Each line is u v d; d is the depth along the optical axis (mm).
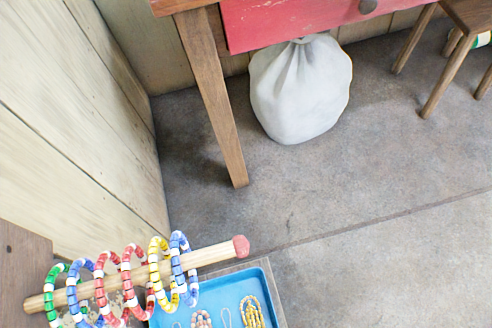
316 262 1062
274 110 1062
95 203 637
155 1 493
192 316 679
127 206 801
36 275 381
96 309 536
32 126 501
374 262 1047
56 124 573
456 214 1081
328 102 1070
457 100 1243
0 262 333
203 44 606
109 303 584
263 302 690
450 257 1032
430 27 1389
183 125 1308
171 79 1309
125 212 774
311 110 1069
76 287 351
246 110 1309
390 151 1187
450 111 1228
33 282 373
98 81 842
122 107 981
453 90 1262
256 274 709
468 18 863
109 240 653
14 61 496
